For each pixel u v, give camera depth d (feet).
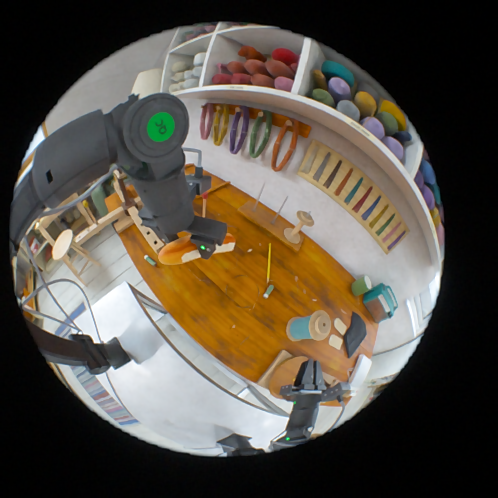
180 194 0.430
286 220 2.105
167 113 0.201
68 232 1.989
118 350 0.656
